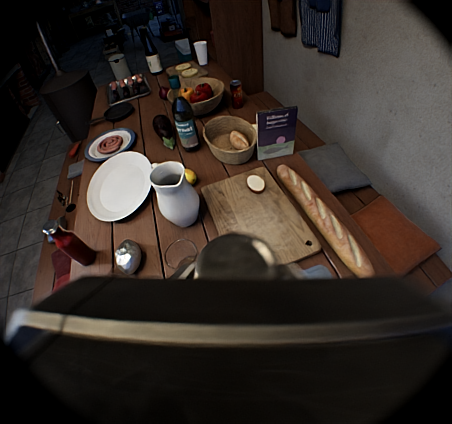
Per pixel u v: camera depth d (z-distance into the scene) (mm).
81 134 1918
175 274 102
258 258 109
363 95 1057
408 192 989
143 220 752
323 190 757
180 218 650
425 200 911
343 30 1012
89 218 780
